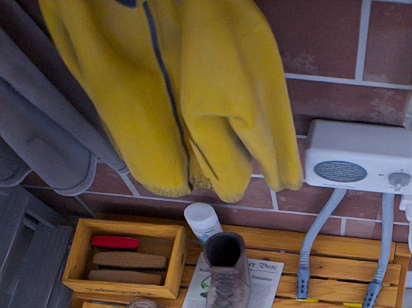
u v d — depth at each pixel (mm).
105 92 819
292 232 1719
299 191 1461
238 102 763
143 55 799
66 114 1006
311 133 1118
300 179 1121
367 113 1102
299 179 1116
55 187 1196
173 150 947
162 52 792
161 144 924
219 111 788
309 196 1484
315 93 1058
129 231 1656
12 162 1197
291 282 1674
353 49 933
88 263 1677
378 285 1644
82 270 1649
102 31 752
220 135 858
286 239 1713
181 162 978
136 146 920
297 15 873
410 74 978
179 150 956
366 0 831
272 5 859
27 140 1008
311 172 1185
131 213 1725
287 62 982
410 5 830
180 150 958
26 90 903
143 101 847
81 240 1617
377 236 1697
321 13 864
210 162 926
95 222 1613
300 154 1280
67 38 781
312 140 1112
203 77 745
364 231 1671
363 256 1700
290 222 1665
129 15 748
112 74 794
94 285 1571
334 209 1545
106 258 1639
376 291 1642
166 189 1025
